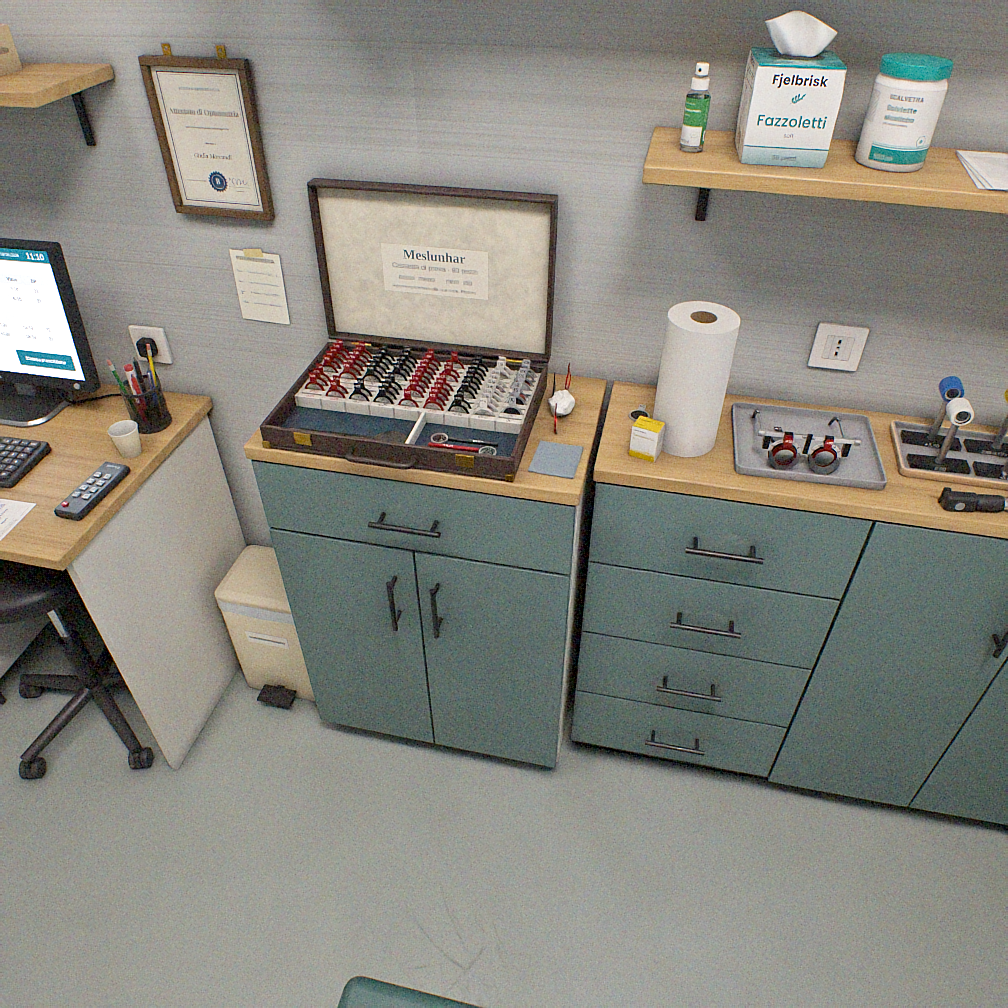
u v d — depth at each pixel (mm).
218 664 1985
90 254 1587
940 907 1604
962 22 1022
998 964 1516
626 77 1161
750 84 1010
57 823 1756
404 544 1408
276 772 1858
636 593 1454
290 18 1212
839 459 1297
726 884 1650
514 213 1314
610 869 1677
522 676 1578
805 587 1351
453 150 1290
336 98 1277
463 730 1756
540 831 1744
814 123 1000
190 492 1751
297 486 1375
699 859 1692
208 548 1860
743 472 1267
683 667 1557
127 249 1559
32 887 1644
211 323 1631
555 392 1400
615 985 1502
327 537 1448
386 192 1341
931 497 1226
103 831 1742
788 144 1021
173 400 1747
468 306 1440
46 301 1510
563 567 1354
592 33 1134
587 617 1526
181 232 1506
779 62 971
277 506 1420
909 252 1228
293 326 1589
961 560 1238
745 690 1560
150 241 1535
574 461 1295
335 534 1433
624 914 1605
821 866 1676
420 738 1820
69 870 1673
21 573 1584
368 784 1834
